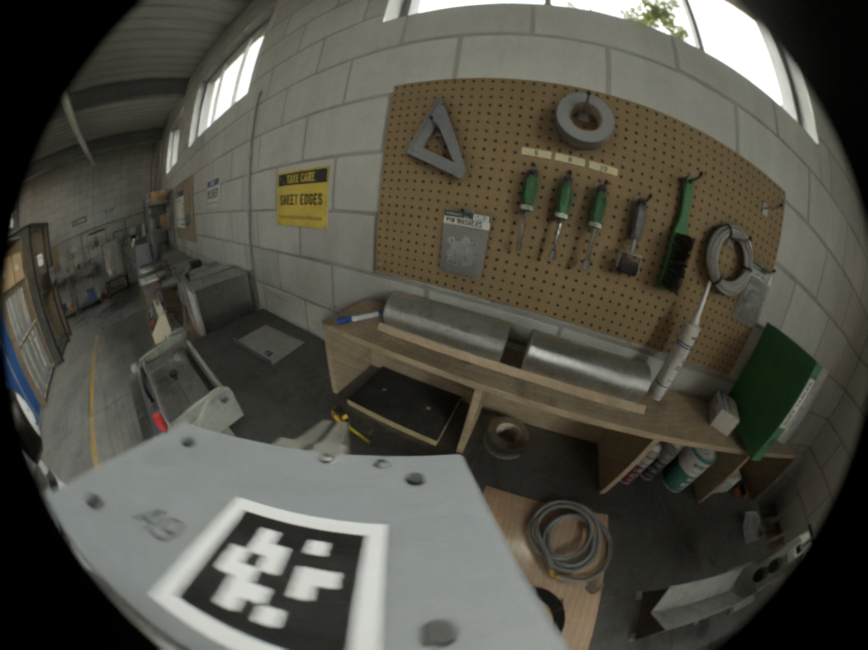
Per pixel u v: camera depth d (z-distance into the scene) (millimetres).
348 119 615
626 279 482
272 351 872
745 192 234
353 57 507
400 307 590
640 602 150
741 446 253
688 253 346
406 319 584
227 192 1048
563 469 563
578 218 484
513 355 593
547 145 446
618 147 377
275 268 1035
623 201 422
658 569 212
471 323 539
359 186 695
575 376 462
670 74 217
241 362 771
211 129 964
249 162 854
